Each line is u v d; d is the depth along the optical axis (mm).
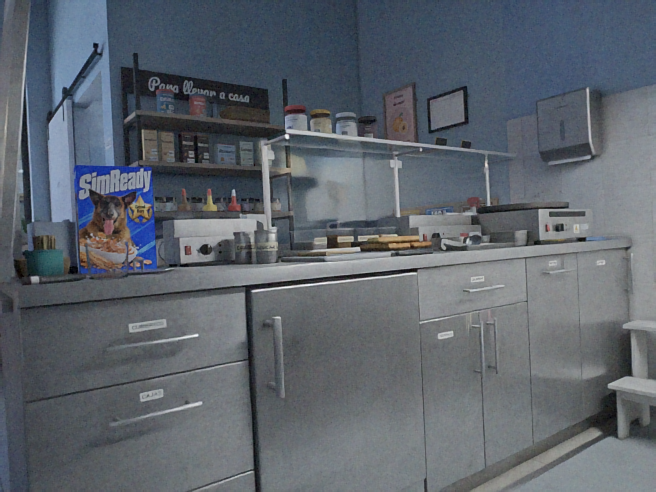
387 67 3887
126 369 1115
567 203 2256
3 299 1070
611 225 2609
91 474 1068
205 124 3126
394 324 1571
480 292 1851
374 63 4003
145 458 1135
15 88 1069
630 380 2331
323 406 1406
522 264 2011
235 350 1270
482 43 3190
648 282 2481
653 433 2329
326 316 1418
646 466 2012
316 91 3898
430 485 1676
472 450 1807
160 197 3074
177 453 1178
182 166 2956
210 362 1231
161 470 1155
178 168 3018
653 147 2434
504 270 1940
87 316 1070
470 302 1816
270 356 1310
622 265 2522
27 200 4691
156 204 2894
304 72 3835
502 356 1922
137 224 1521
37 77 4669
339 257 1478
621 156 2554
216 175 3397
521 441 1985
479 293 1847
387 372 1549
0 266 1047
